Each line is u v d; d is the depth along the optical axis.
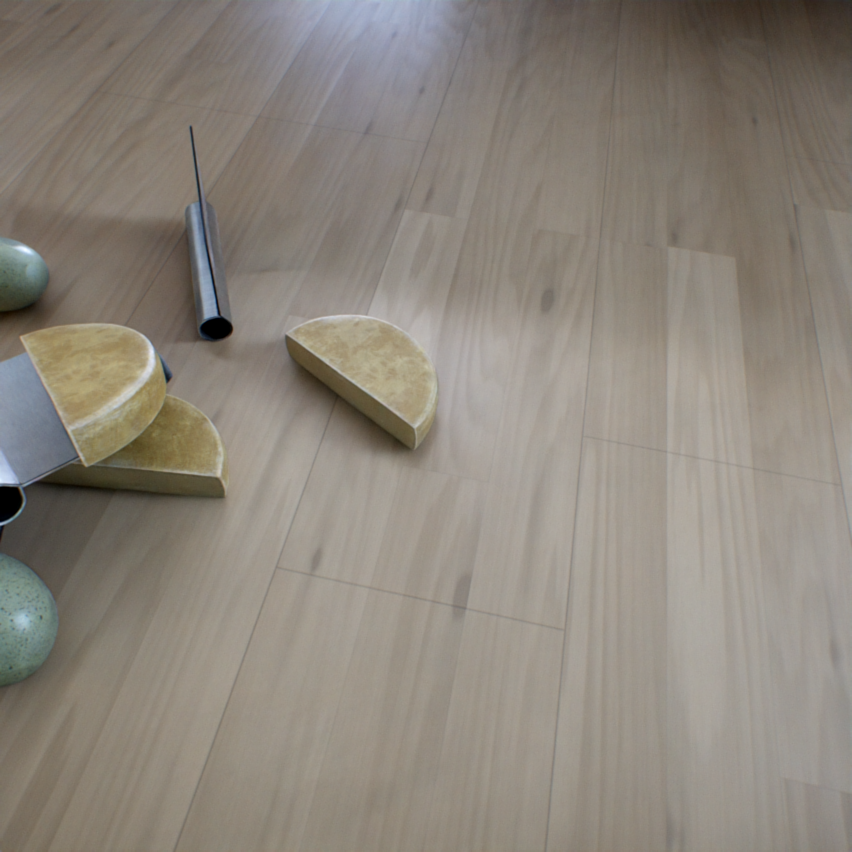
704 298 0.626
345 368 0.525
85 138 0.734
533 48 0.883
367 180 0.710
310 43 0.870
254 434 0.522
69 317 0.585
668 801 0.388
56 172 0.699
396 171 0.721
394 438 0.525
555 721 0.411
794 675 0.432
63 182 0.690
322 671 0.423
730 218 0.695
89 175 0.698
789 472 0.520
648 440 0.532
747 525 0.492
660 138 0.774
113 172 0.702
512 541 0.478
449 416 0.539
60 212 0.663
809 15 0.966
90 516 0.478
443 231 0.667
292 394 0.546
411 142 0.752
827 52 0.905
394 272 0.631
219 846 0.368
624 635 0.443
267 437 0.521
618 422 0.541
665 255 0.659
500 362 0.573
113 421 0.399
